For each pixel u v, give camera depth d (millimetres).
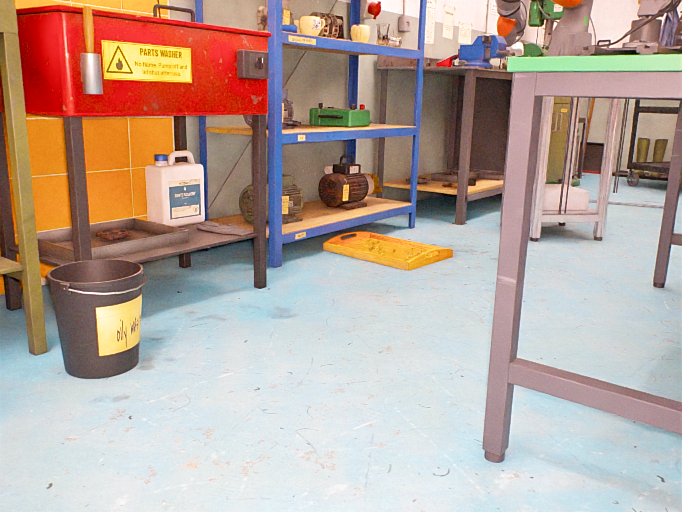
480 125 4508
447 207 4232
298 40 2550
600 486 1215
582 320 2125
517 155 1140
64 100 1657
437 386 1613
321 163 3557
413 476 1229
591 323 2099
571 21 3197
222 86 2054
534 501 1164
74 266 1699
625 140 6461
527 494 1184
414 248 3025
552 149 4631
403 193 4319
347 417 1446
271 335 1923
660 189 5360
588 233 3517
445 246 3126
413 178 3453
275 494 1164
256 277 2372
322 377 1647
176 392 1546
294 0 3177
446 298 2319
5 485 1173
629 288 2503
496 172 4415
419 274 2622
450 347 1866
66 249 1878
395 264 2712
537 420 1456
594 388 1130
